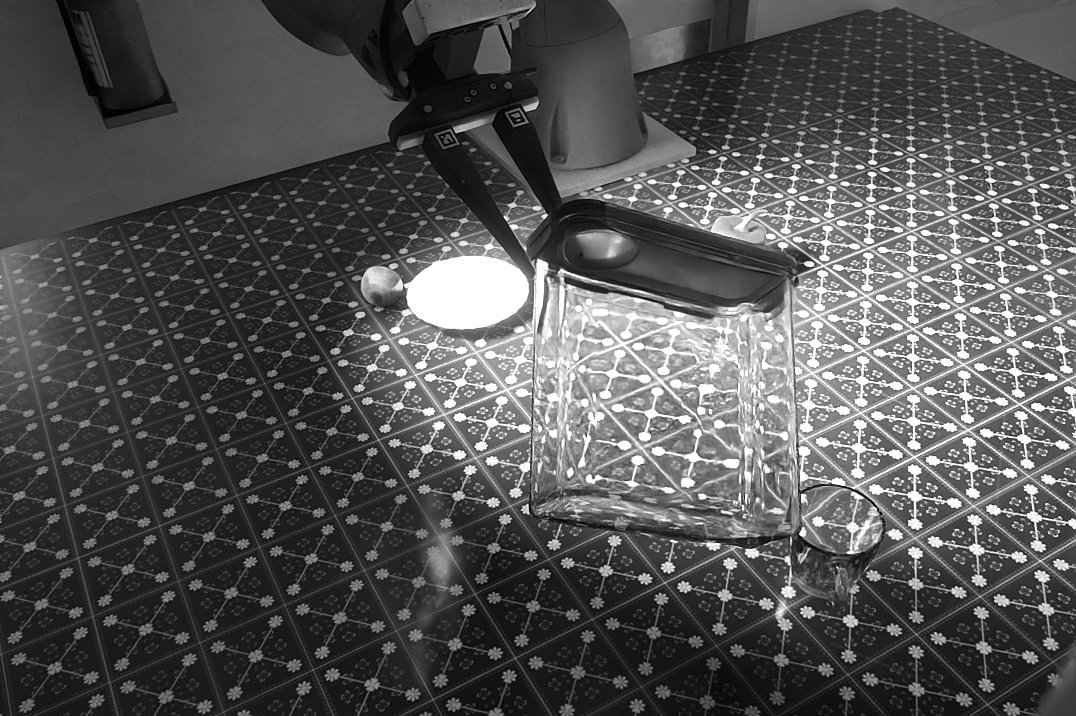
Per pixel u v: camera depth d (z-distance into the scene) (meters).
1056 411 1.143
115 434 1.164
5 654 0.936
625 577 0.981
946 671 0.890
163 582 0.995
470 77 0.742
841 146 1.643
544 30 1.492
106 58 2.419
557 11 1.482
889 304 1.309
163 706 0.888
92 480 1.107
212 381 1.232
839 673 0.892
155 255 1.456
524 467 1.101
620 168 1.579
